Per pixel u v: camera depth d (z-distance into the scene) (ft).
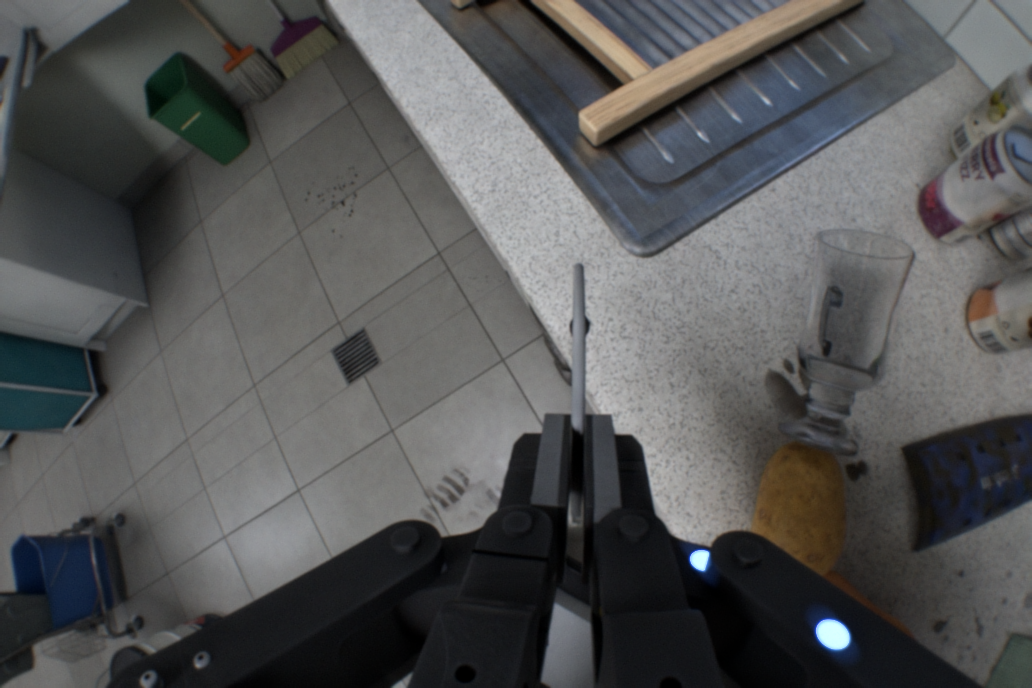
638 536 0.218
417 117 1.401
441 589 0.220
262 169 5.235
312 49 5.235
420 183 4.746
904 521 0.954
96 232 4.753
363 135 5.006
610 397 1.159
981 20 0.918
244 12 4.370
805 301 1.100
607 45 1.223
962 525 0.842
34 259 3.576
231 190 5.288
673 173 1.232
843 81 1.176
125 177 5.226
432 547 0.227
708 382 1.120
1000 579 0.848
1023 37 0.815
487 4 1.457
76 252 4.268
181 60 4.133
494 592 0.198
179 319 5.126
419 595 0.219
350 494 4.350
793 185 1.150
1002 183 0.716
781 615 0.164
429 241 4.615
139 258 5.466
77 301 4.354
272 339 4.786
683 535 1.071
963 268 1.011
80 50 3.403
